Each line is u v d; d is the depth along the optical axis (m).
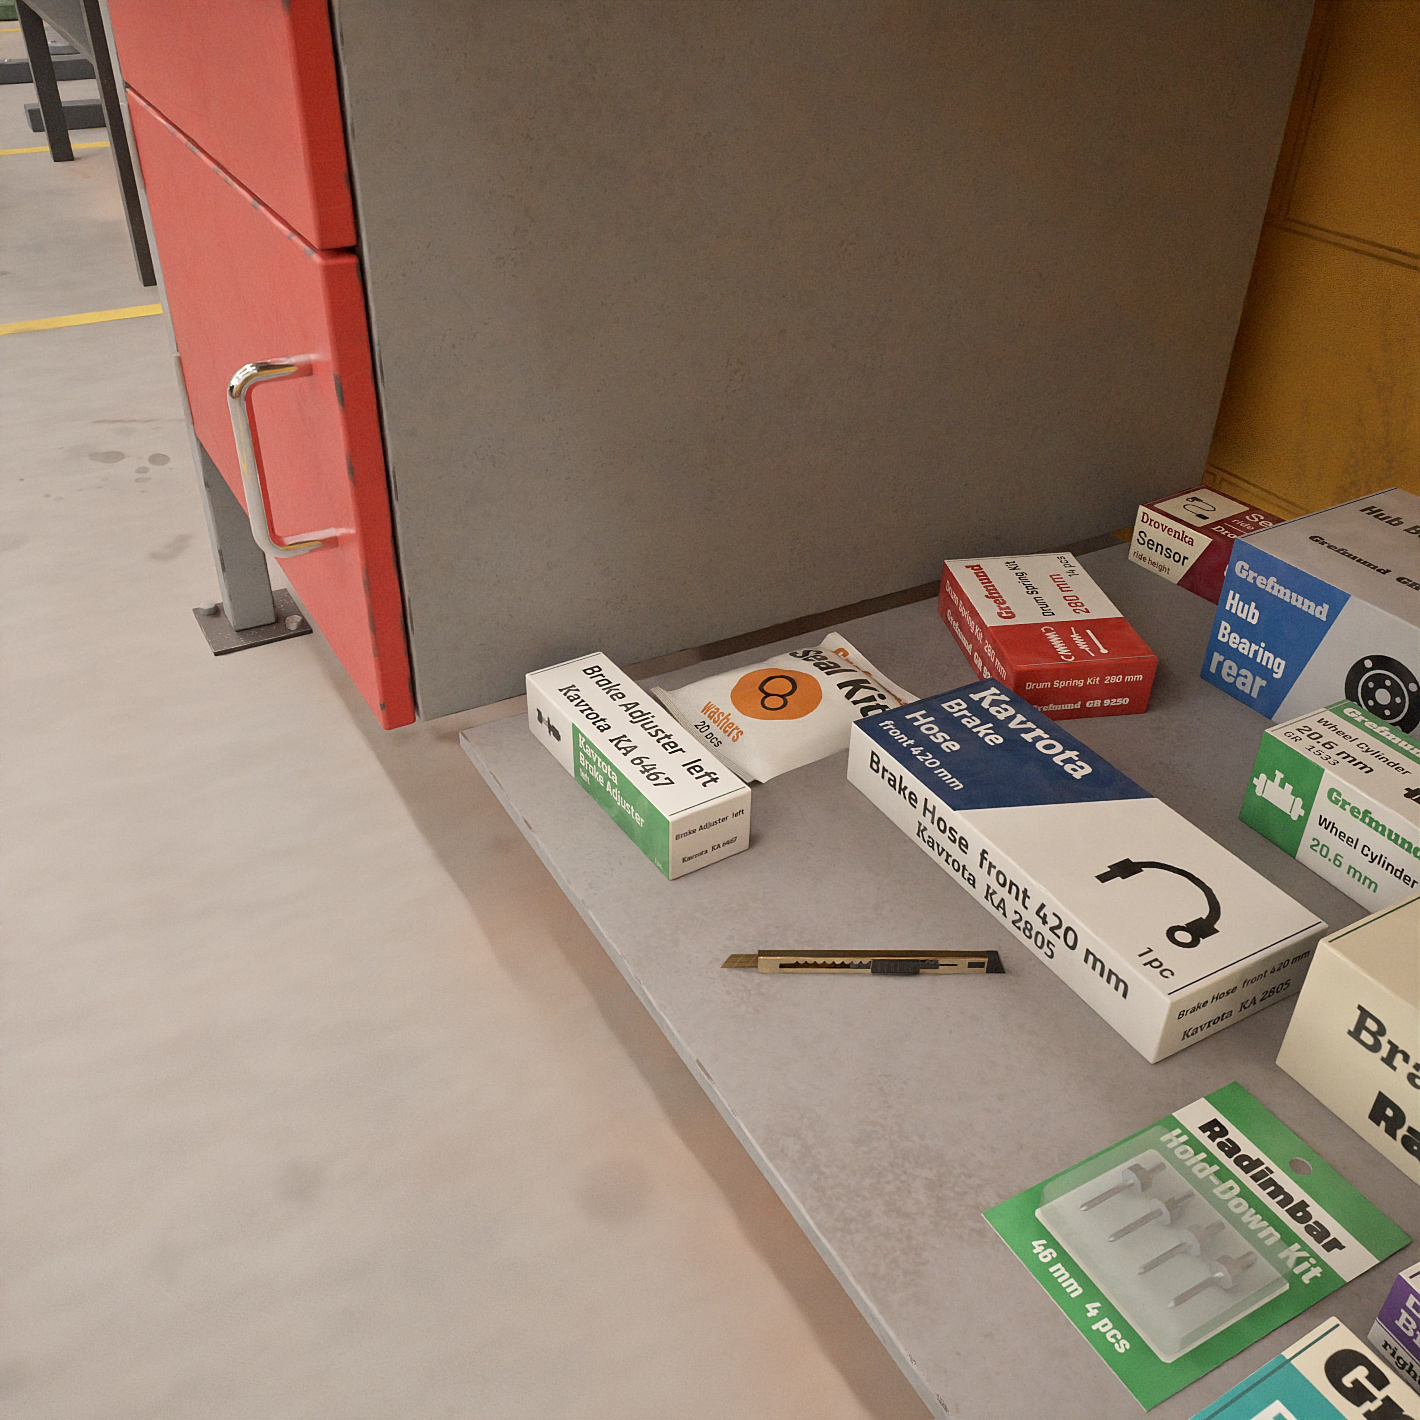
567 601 0.806
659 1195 0.767
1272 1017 0.628
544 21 0.636
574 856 0.714
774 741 0.786
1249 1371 0.485
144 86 0.924
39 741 1.120
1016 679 0.804
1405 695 0.746
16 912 0.950
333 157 0.620
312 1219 0.750
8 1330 0.693
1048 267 0.863
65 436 1.642
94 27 1.934
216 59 0.715
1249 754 0.802
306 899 0.966
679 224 0.721
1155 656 0.814
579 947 0.931
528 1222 0.751
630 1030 0.869
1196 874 0.649
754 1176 0.779
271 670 1.216
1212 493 0.998
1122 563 1.001
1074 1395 0.477
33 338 1.930
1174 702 0.847
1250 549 0.809
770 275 0.764
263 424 0.867
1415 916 0.575
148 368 1.839
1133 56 0.814
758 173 0.729
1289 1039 0.592
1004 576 0.895
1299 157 0.981
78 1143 0.789
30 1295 0.710
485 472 0.737
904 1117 0.576
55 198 2.581
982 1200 0.543
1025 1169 0.555
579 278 0.708
